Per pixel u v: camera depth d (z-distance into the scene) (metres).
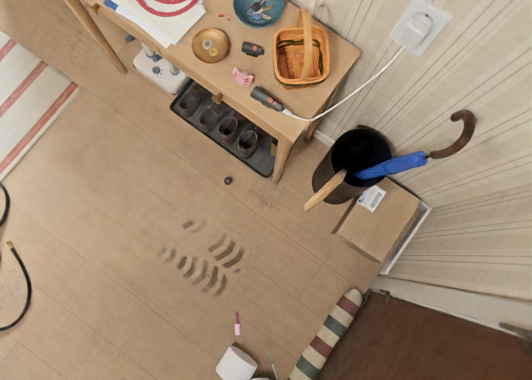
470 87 1.008
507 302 0.909
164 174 1.900
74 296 1.815
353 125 1.589
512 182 1.255
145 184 1.892
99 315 1.804
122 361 1.777
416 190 1.756
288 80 1.008
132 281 1.826
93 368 1.772
